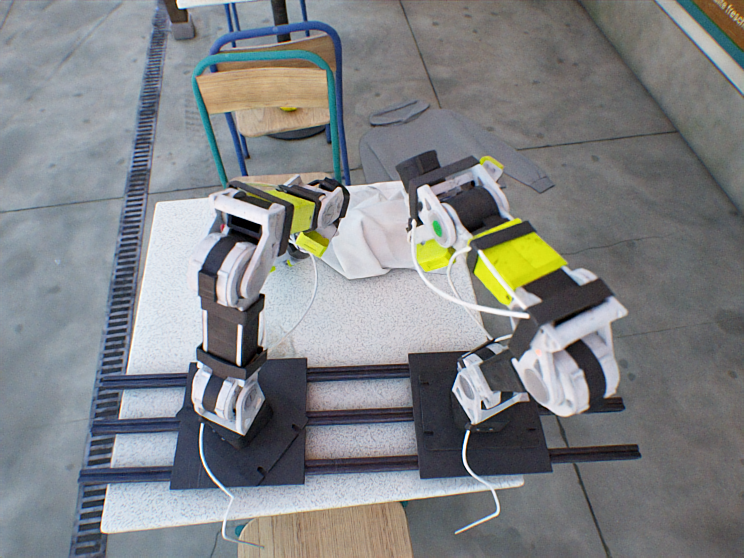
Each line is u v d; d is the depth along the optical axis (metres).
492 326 1.702
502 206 0.537
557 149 2.191
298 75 1.253
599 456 0.740
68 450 1.478
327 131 2.149
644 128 2.266
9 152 2.208
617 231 1.930
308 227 0.671
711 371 1.603
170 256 0.979
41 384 1.596
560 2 2.889
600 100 2.381
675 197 2.028
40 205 2.029
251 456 0.730
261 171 2.128
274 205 0.558
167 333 0.884
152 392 0.823
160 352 0.863
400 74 2.506
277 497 0.731
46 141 2.248
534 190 2.054
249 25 2.772
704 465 1.440
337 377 0.816
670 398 1.554
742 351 1.642
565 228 1.941
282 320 0.897
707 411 1.530
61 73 2.538
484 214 0.525
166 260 0.974
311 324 0.892
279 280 0.945
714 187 2.058
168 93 2.435
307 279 0.946
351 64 2.557
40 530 1.357
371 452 0.766
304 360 0.825
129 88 2.461
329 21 2.788
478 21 2.778
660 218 1.966
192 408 0.780
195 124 2.303
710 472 1.429
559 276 0.461
